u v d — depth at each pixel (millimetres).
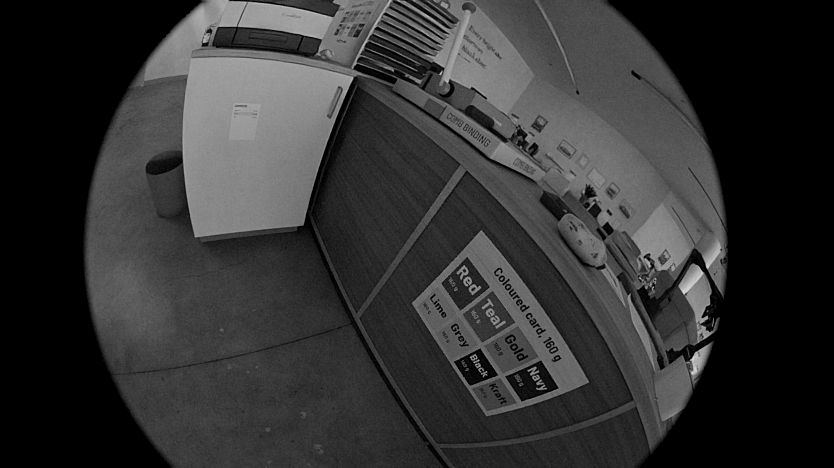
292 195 983
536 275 395
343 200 916
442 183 539
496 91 6669
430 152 551
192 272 740
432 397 660
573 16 1603
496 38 4585
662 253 5379
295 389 700
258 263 979
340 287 1031
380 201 729
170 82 1666
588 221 4224
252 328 770
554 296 368
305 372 769
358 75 812
